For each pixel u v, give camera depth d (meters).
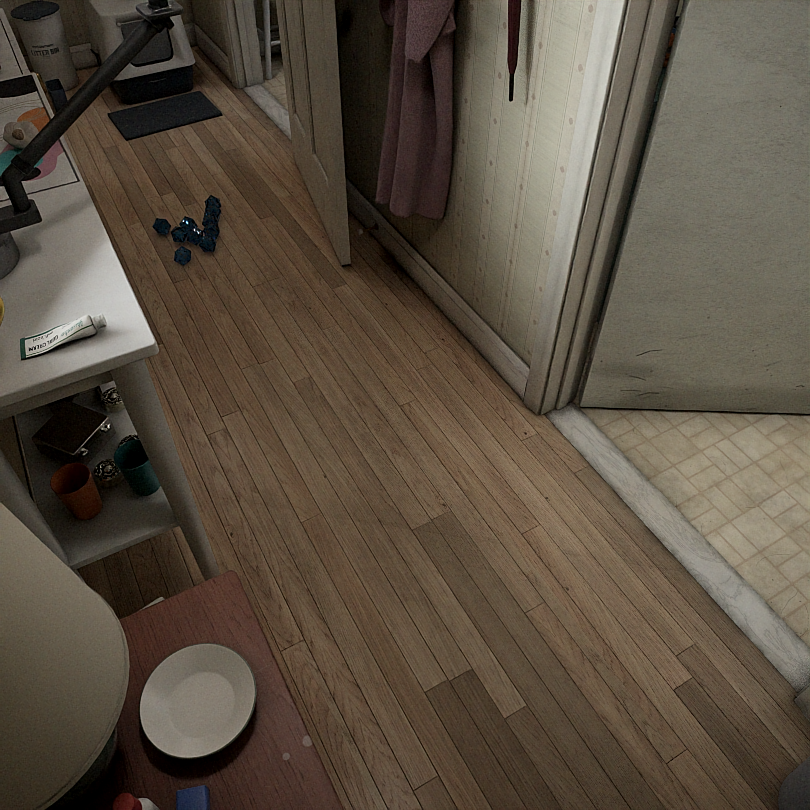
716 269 1.627
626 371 1.884
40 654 0.418
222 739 0.625
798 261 1.601
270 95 3.388
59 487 1.322
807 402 1.947
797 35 1.238
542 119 1.515
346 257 2.417
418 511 1.768
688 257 1.606
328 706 1.440
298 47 2.274
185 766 0.626
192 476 1.836
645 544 1.706
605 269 1.678
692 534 1.721
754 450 1.908
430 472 1.851
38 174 1.330
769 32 1.237
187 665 0.675
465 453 1.895
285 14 2.421
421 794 1.327
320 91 2.127
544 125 1.516
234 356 2.144
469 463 1.872
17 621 0.398
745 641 1.537
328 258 2.486
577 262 1.605
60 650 0.438
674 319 1.744
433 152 1.929
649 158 1.430
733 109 1.346
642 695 1.458
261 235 2.582
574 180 1.473
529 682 1.476
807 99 1.323
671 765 1.363
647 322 1.755
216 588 0.748
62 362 0.980
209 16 3.462
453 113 1.820
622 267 1.634
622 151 1.416
